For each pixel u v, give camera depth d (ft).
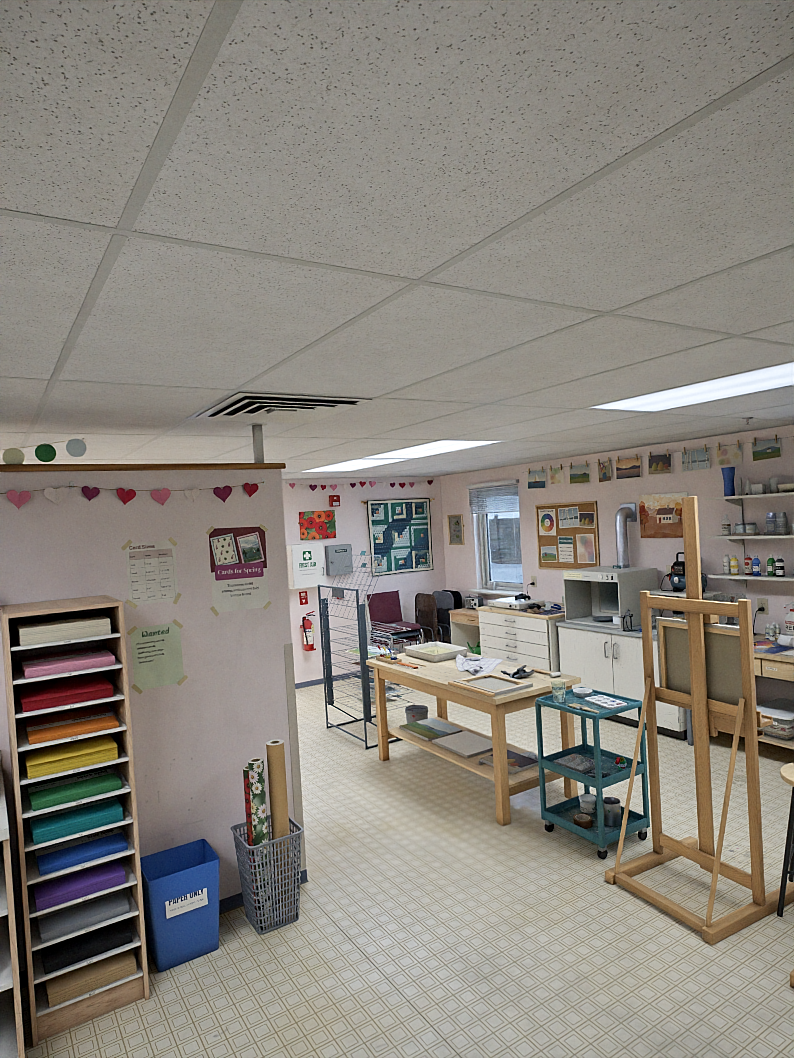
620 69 2.591
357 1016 8.042
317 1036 7.766
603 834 11.210
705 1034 7.464
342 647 25.305
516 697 12.739
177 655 10.073
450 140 3.012
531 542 23.490
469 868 11.259
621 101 2.797
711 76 2.667
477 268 4.601
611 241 4.266
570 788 13.676
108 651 8.821
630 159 3.263
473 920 9.810
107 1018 8.253
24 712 7.905
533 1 2.219
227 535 10.511
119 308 4.988
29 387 7.390
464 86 2.638
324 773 15.916
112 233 3.735
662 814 12.804
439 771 15.620
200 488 10.300
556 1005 8.032
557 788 14.281
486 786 14.603
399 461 19.788
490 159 3.194
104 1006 8.326
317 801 14.335
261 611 10.797
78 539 9.376
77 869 8.138
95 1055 7.676
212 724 10.346
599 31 2.377
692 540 10.195
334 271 4.504
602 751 12.627
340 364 7.162
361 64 2.477
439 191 3.480
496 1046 7.467
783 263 4.856
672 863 11.043
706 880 10.491
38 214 3.475
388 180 3.335
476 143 3.049
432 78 2.578
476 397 9.678
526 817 13.012
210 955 9.358
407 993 8.382
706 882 10.436
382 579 26.293
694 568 10.194
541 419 12.426
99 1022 8.193
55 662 8.266
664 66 2.589
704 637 10.327
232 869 10.482
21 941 8.935
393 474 25.265
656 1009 7.875
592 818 12.193
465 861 11.494
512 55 2.475
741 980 8.268
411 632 24.736
